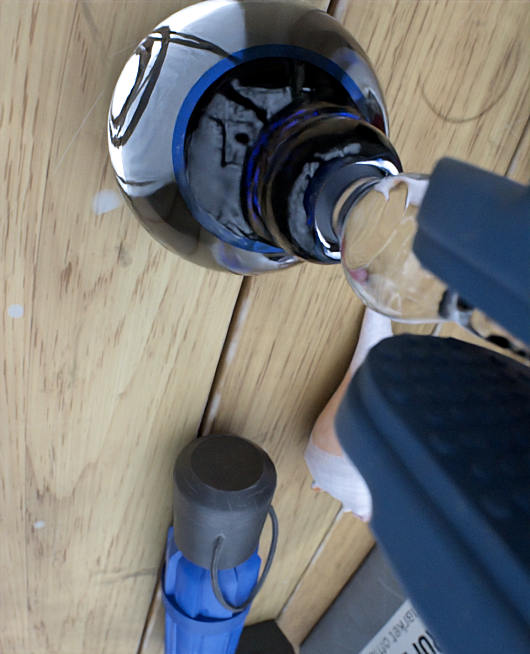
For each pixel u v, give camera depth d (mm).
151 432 223
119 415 209
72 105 138
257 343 223
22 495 208
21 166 140
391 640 374
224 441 223
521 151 235
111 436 213
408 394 55
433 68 186
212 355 215
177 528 223
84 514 232
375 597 397
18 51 123
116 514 242
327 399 268
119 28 132
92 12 126
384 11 164
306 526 336
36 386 183
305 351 240
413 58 180
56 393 189
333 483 236
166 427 225
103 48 133
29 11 118
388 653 375
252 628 390
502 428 56
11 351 170
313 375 252
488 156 226
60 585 254
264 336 223
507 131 223
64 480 214
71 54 130
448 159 51
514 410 59
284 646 381
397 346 68
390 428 53
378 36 169
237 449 221
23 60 125
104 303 178
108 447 216
